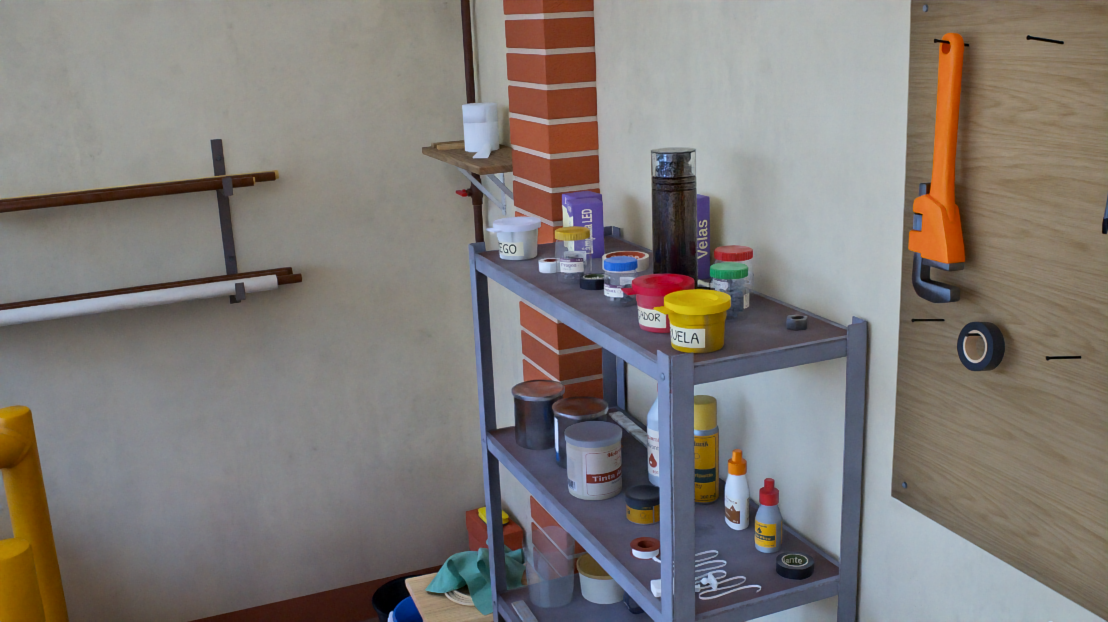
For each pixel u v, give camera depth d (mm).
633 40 2217
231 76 2938
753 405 1987
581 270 1995
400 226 3217
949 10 1368
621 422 2407
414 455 3406
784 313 1761
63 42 2760
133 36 2820
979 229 1377
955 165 1400
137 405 3047
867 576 1733
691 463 1565
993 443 1407
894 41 1496
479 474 3508
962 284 1420
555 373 2563
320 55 3014
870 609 1737
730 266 1725
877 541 1696
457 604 2674
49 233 2855
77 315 2779
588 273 2004
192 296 2870
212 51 2904
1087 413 1255
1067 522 1306
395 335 3290
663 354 1525
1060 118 1231
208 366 3098
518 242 2202
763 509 1811
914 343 1525
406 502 3434
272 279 2944
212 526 3212
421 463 3422
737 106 1892
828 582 1725
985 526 1442
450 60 3156
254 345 3135
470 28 3076
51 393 2951
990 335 1337
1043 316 1298
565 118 2405
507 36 2538
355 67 3058
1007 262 1340
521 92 2507
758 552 1828
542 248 2316
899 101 1505
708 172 2017
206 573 3239
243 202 3029
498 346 3323
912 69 1448
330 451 3298
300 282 3143
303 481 3288
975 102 1350
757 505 1999
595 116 2431
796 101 1730
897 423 1585
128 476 3084
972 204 1382
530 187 2538
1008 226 1330
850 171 1629
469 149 2909
